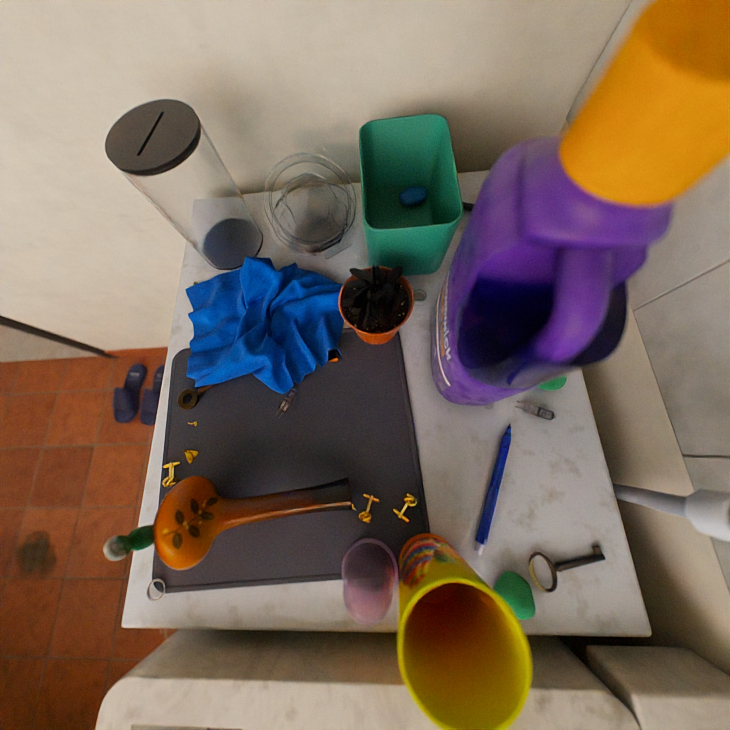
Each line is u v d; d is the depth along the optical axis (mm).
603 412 375
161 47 327
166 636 1024
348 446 335
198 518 264
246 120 403
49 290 806
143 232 603
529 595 270
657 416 303
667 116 91
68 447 1259
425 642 227
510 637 188
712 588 260
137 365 1312
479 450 324
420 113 401
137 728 262
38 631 1063
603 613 273
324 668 269
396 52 337
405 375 353
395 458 327
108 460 1226
